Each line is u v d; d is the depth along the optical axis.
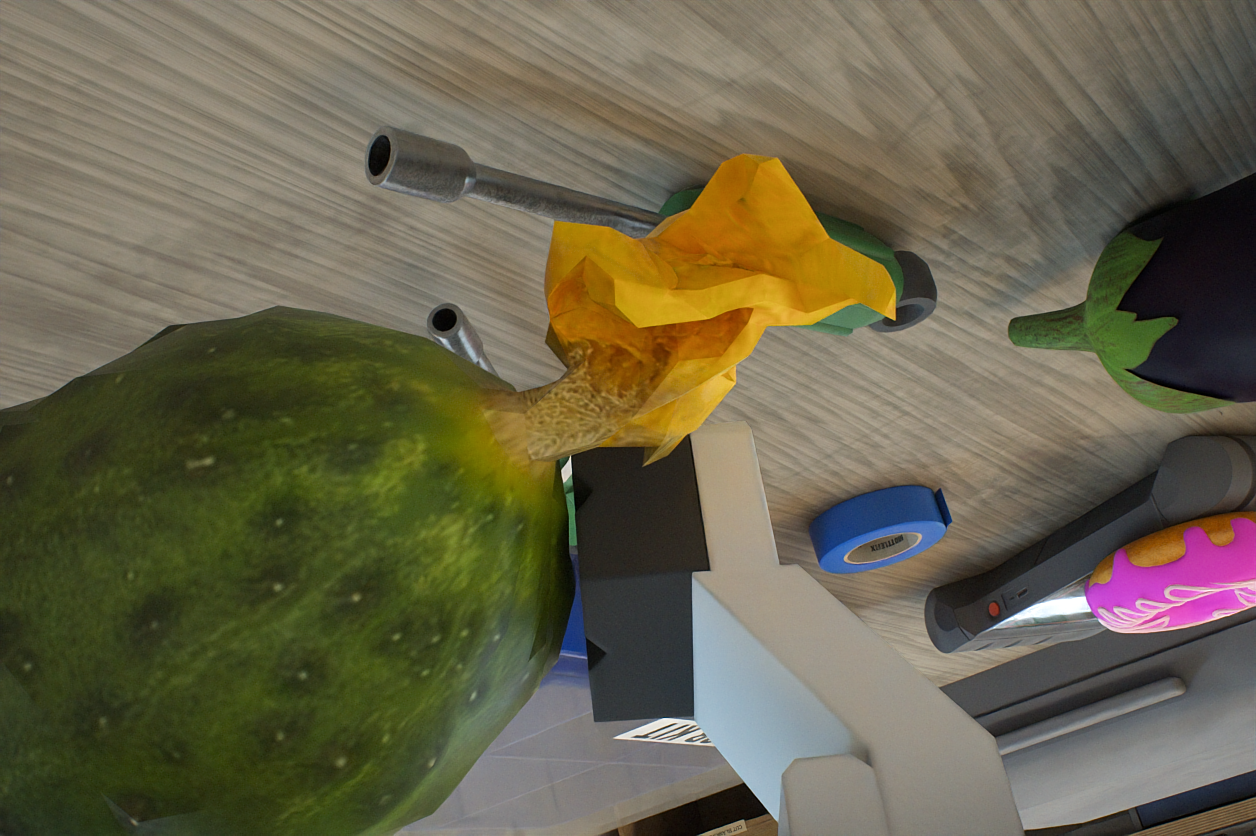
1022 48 0.372
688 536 0.105
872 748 0.090
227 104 0.320
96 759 0.096
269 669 0.093
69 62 0.297
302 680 0.093
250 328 0.104
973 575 0.837
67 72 0.300
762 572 0.102
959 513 0.721
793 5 0.335
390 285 0.404
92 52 0.296
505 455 0.101
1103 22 0.370
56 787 0.098
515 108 0.345
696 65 0.346
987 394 0.584
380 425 0.097
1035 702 1.159
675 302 0.095
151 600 0.094
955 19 0.354
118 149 0.325
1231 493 0.676
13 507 0.100
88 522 0.097
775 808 0.108
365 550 0.094
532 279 0.419
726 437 0.113
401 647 0.095
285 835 0.099
